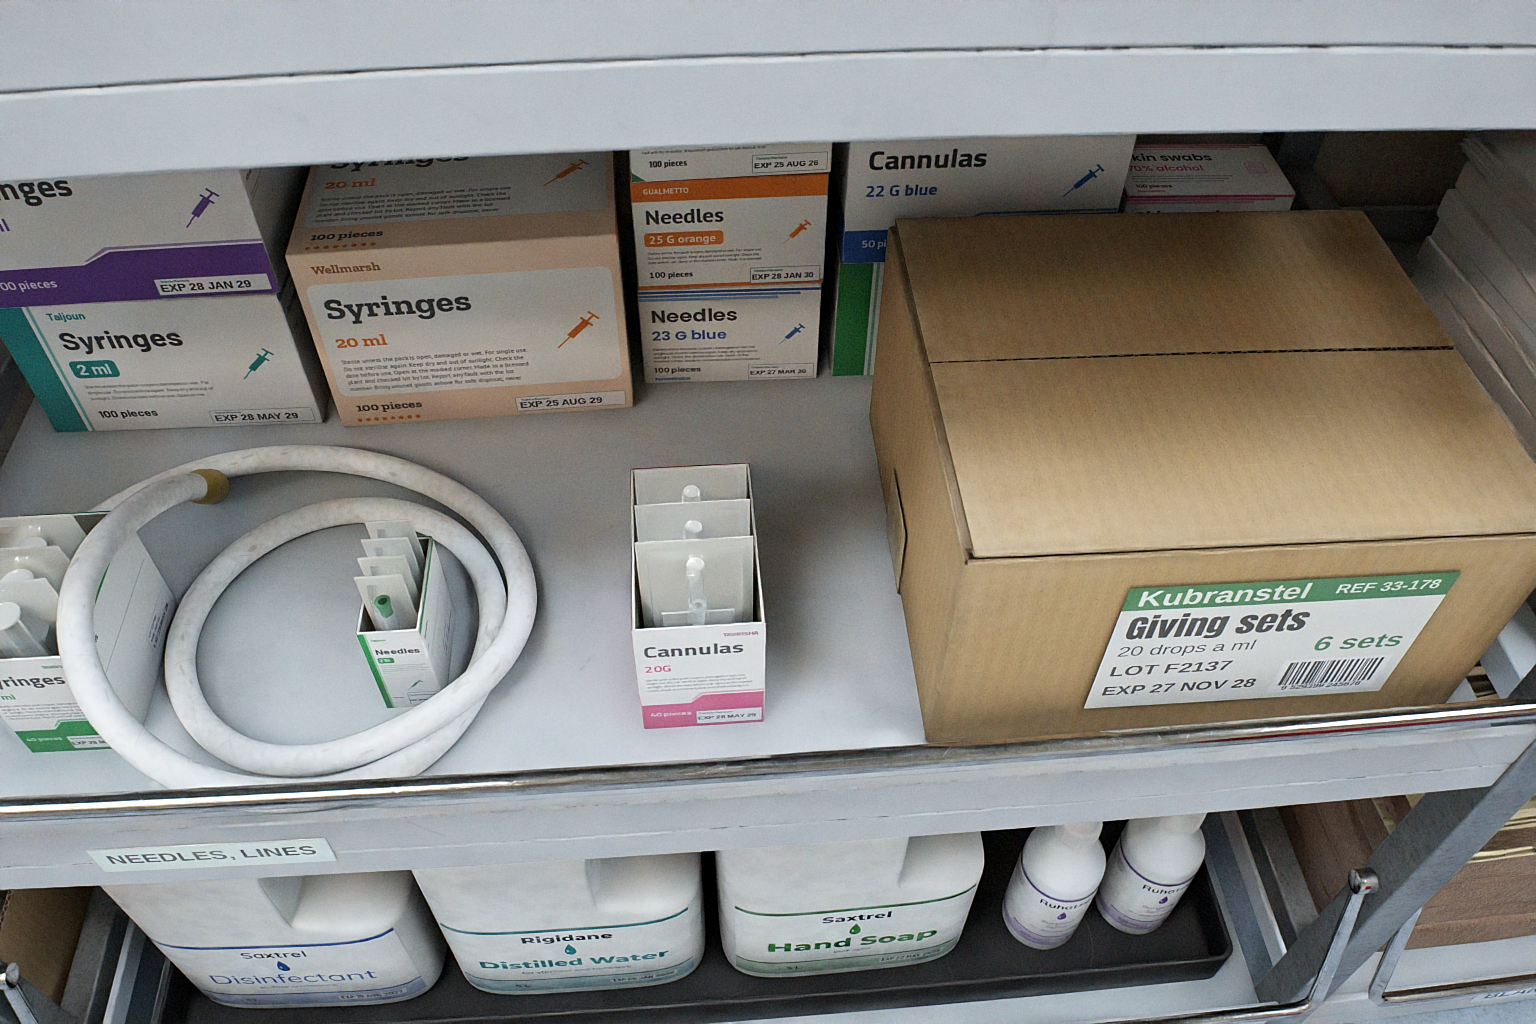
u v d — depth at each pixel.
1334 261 0.612
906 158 0.648
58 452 0.716
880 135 0.291
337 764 0.551
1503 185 0.665
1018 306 0.584
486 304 0.674
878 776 0.541
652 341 0.735
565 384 0.725
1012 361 0.556
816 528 0.680
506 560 0.643
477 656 0.601
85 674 0.499
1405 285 0.600
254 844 0.532
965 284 0.595
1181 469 0.509
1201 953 0.892
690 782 0.471
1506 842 0.748
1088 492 0.500
